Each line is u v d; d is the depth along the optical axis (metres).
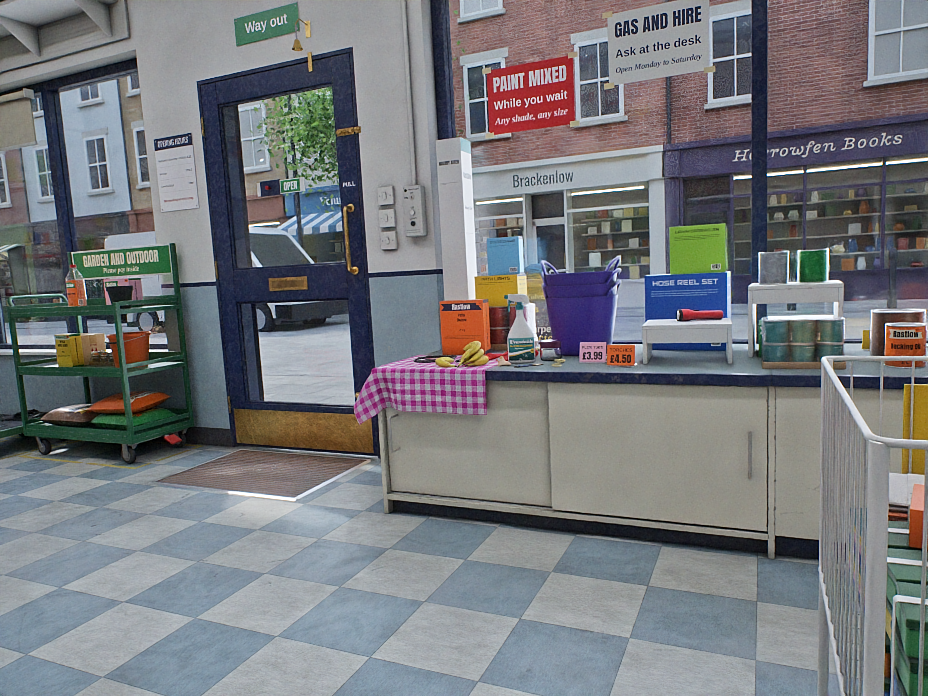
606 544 2.292
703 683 1.513
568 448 2.348
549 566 2.146
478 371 2.432
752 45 2.651
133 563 2.340
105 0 3.798
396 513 2.697
